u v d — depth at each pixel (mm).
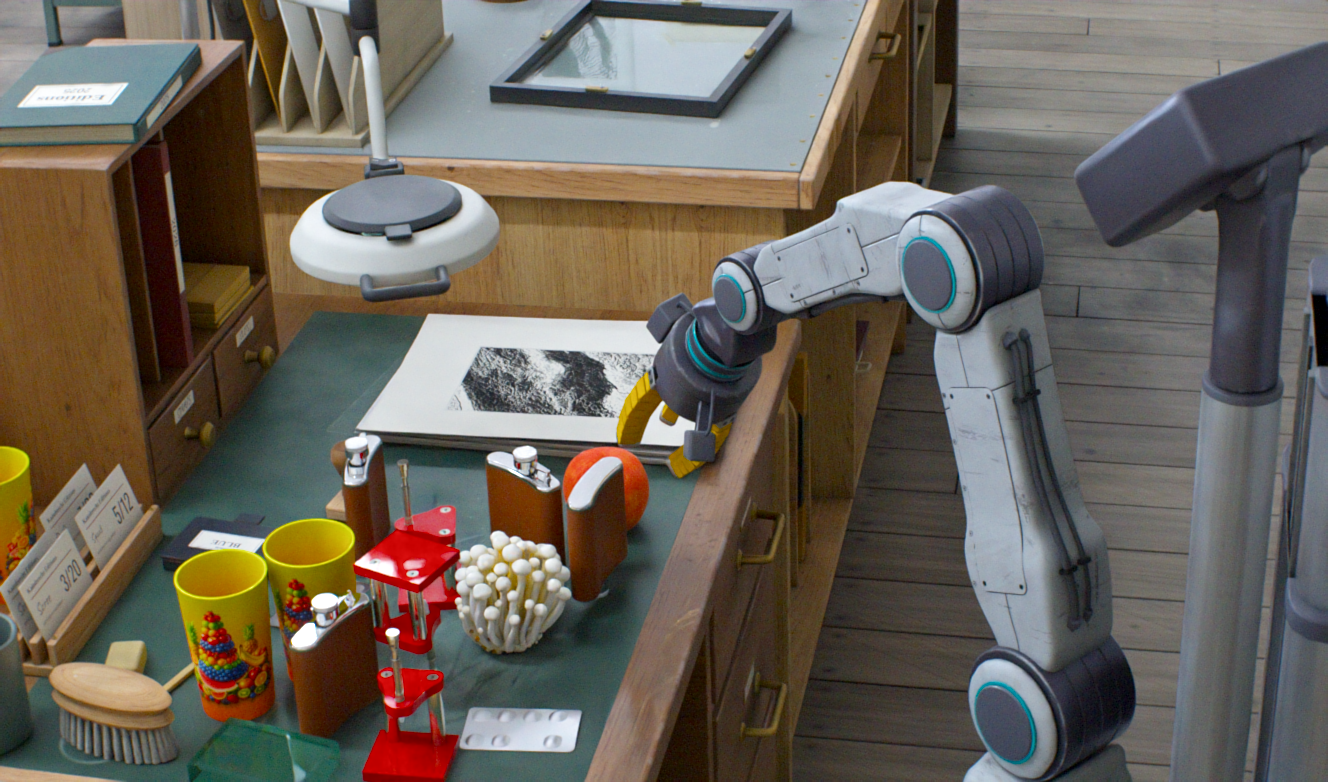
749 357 1950
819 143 2693
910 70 4151
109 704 1888
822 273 1803
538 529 2119
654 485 2298
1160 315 4373
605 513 2082
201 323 2430
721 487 2290
